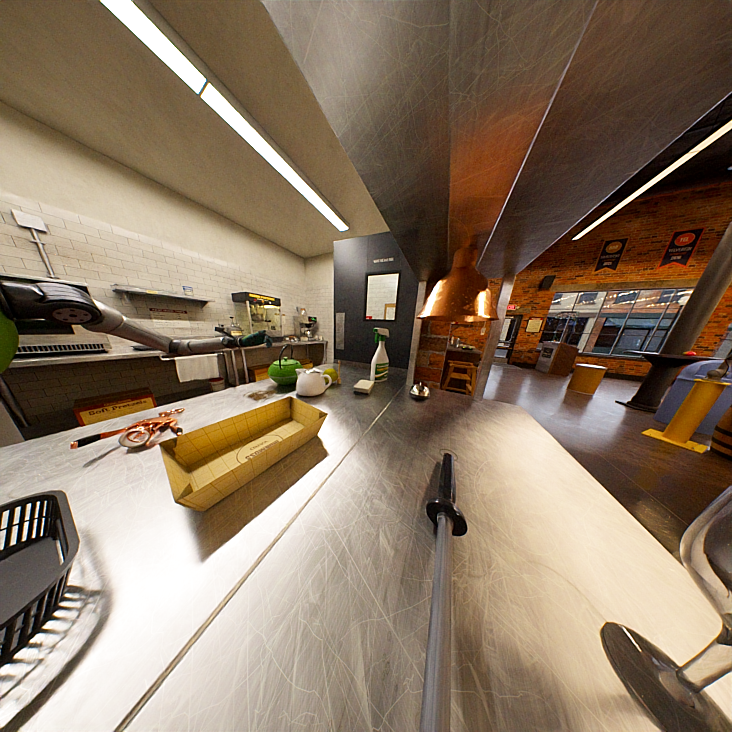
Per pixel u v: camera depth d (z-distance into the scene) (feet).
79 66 2.933
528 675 0.390
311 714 0.338
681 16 0.307
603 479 4.432
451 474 0.852
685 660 0.418
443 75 0.398
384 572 0.546
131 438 1.082
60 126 3.898
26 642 0.394
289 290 10.542
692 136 10.246
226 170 4.881
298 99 3.257
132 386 5.689
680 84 0.389
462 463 1.026
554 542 0.650
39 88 3.243
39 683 0.351
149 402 5.116
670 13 0.305
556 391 11.740
